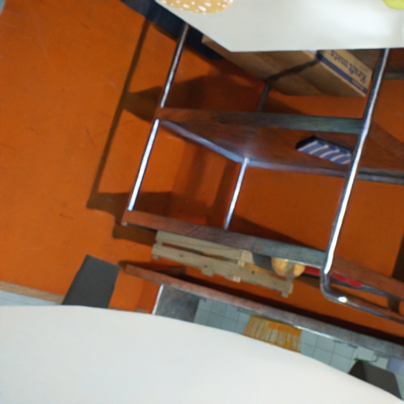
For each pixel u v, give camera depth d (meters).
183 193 2.808
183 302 2.823
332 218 2.322
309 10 0.494
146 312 2.756
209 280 2.597
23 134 2.366
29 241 2.436
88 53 2.500
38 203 2.441
